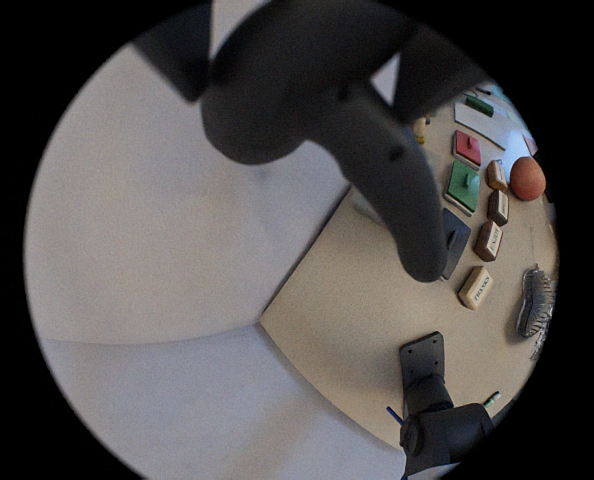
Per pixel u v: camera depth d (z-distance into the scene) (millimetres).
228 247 142
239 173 101
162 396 60
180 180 71
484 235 54
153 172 52
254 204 132
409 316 128
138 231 63
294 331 225
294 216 184
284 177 134
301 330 218
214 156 78
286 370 237
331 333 188
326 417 144
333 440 88
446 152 92
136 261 70
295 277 243
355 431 107
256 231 156
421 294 124
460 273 89
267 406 139
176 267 107
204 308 167
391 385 109
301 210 186
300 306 228
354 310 176
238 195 114
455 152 74
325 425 124
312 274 225
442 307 100
